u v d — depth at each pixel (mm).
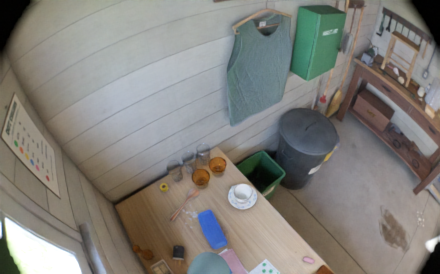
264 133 1681
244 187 1083
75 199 608
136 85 778
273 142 1900
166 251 920
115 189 1066
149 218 1029
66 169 658
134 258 860
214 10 749
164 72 820
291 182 1816
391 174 1904
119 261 659
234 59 949
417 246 1291
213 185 1144
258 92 1139
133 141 949
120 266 633
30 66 436
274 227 980
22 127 395
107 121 792
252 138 1614
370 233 1537
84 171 857
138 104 841
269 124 1636
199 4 692
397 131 2015
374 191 1808
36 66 454
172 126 1046
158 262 861
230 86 1001
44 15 368
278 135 1871
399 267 1223
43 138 536
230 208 1058
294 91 1548
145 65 748
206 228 961
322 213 1741
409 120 1936
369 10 1467
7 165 268
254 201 1056
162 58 773
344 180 1930
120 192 1107
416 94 1450
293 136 1496
